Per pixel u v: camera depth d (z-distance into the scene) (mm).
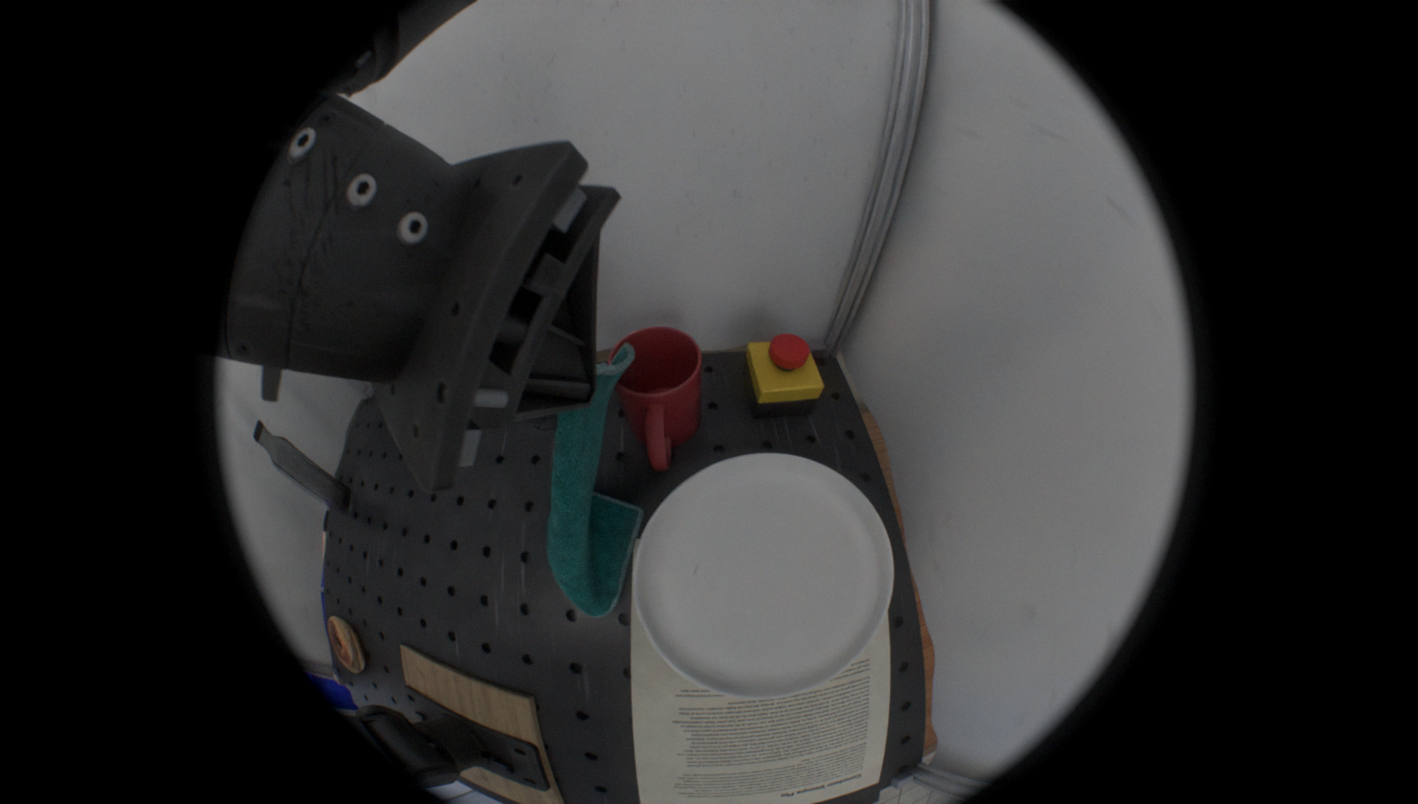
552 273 53
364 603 140
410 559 206
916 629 187
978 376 173
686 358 303
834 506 268
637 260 293
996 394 153
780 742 130
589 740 125
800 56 130
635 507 273
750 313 362
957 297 187
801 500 274
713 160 209
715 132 188
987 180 115
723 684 162
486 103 123
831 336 363
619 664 184
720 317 354
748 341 403
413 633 149
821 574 230
